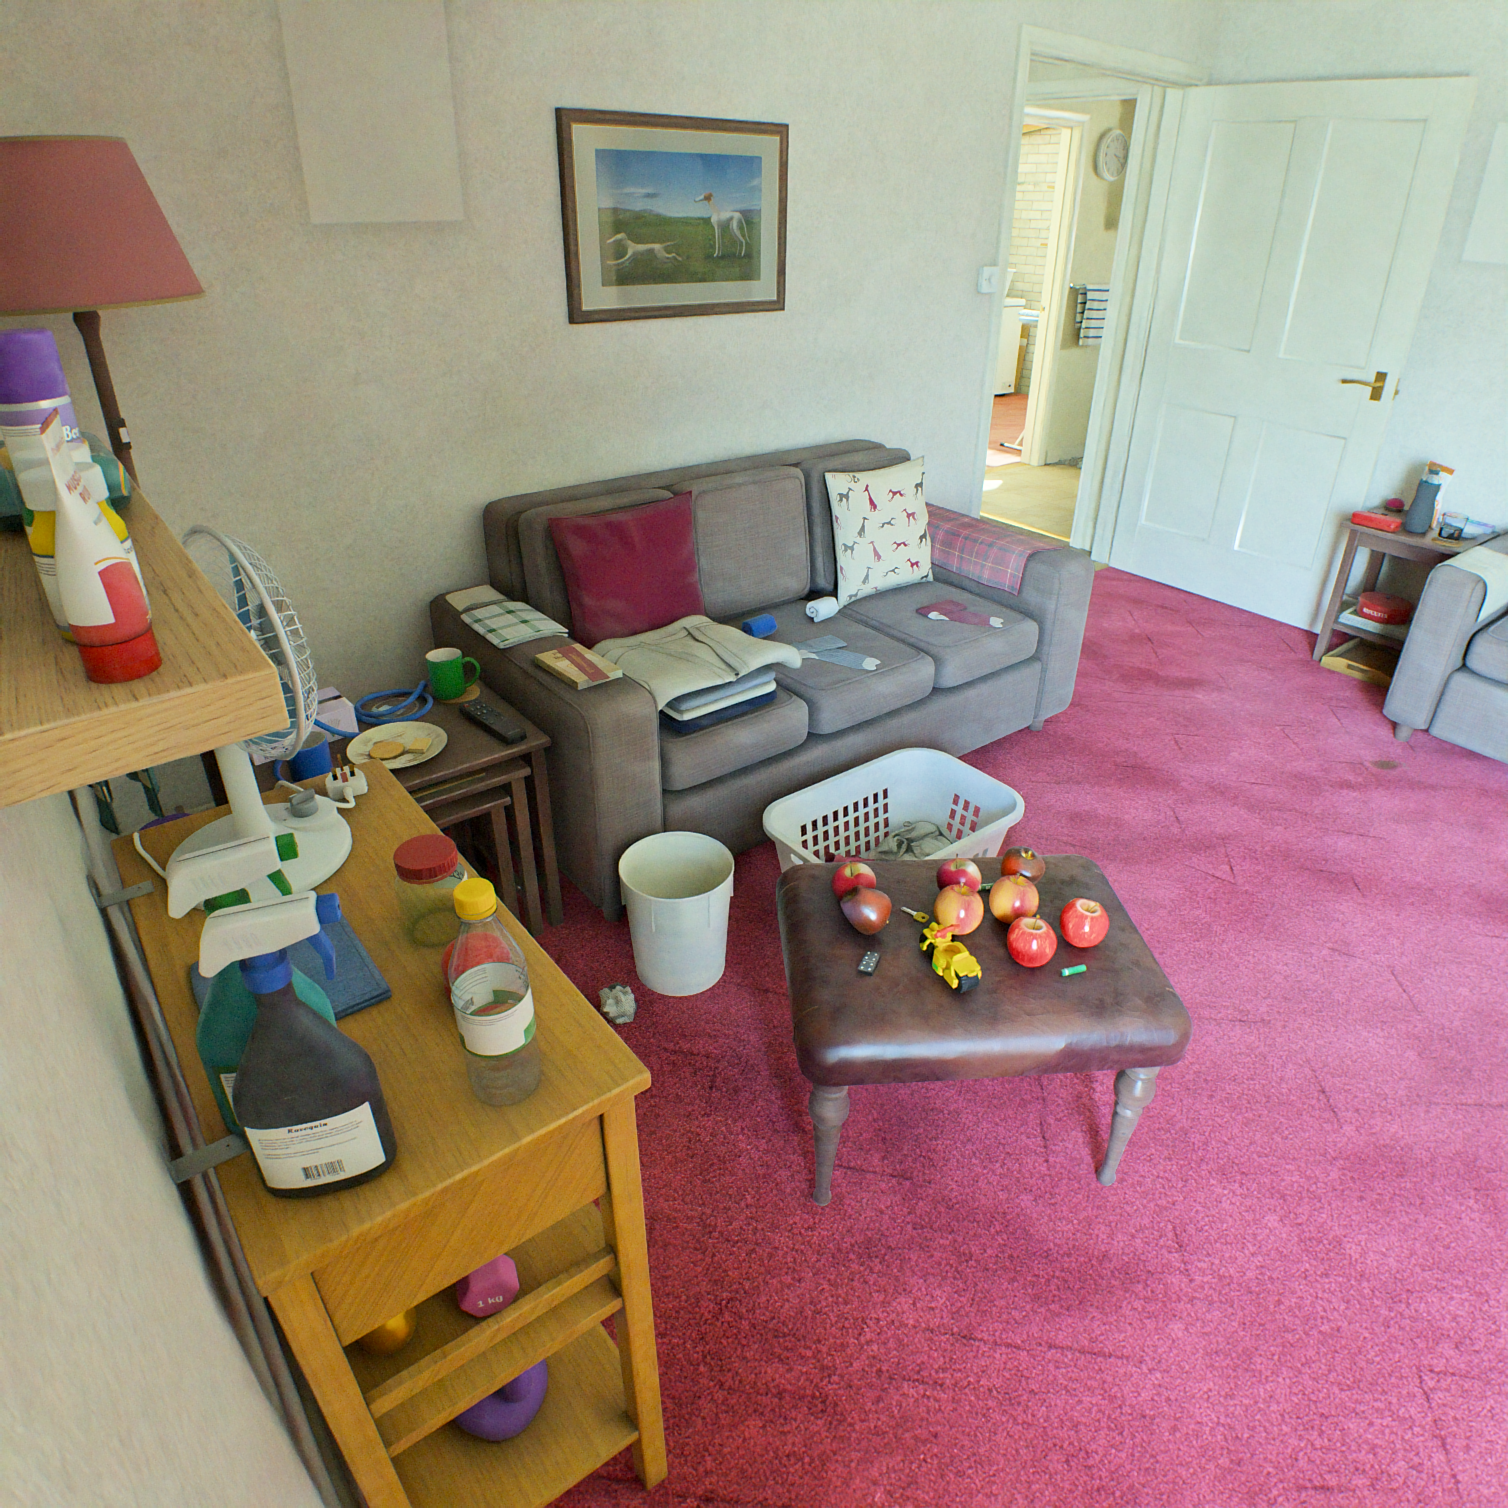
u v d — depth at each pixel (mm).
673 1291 1502
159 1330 429
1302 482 3797
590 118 2317
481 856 2431
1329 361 3578
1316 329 3579
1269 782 2890
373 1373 940
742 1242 1579
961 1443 1307
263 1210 741
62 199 1484
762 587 2811
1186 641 3841
